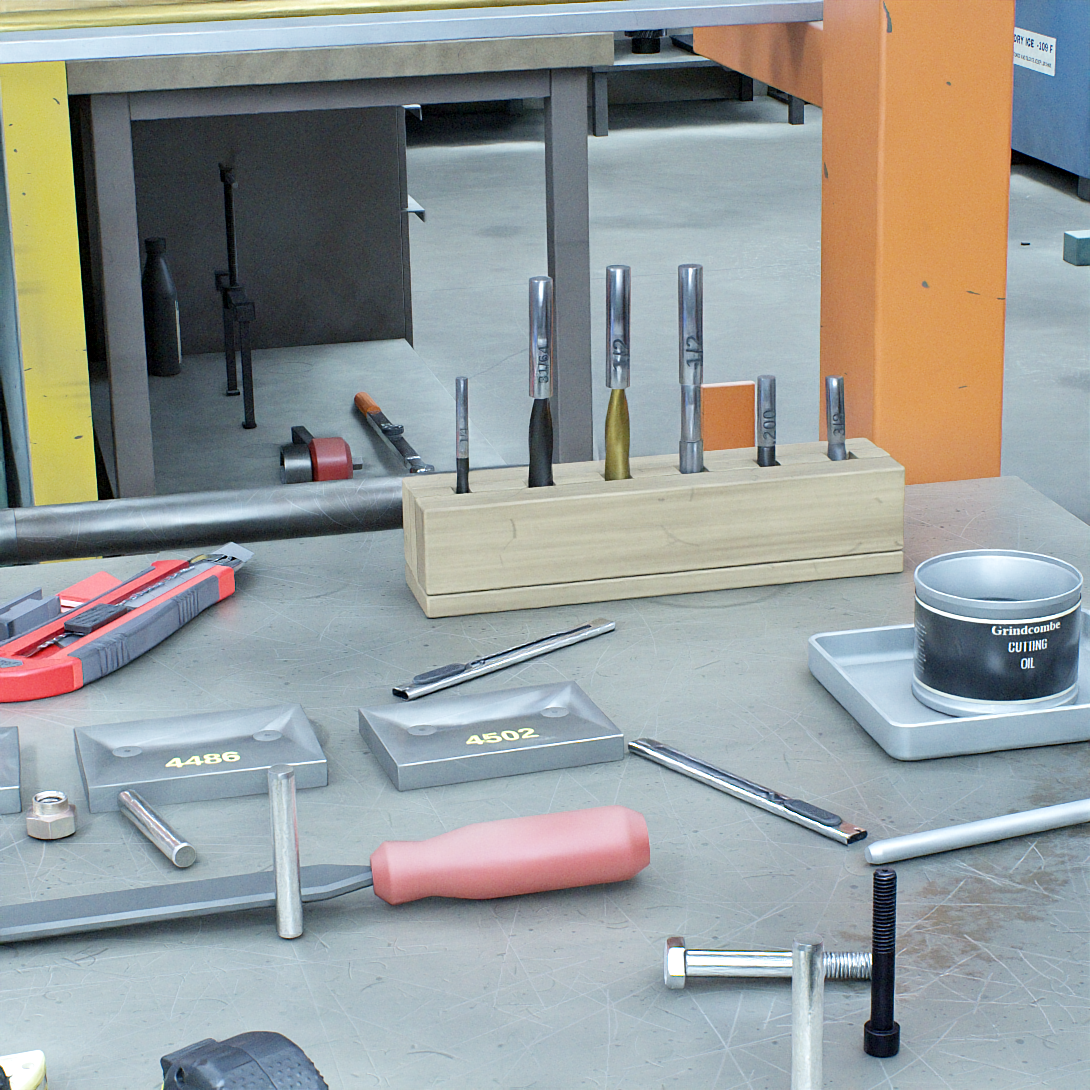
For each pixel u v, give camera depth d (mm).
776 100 8903
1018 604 1144
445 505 1305
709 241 6684
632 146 8081
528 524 1314
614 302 1316
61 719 1199
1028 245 6553
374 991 942
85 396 3410
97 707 1212
